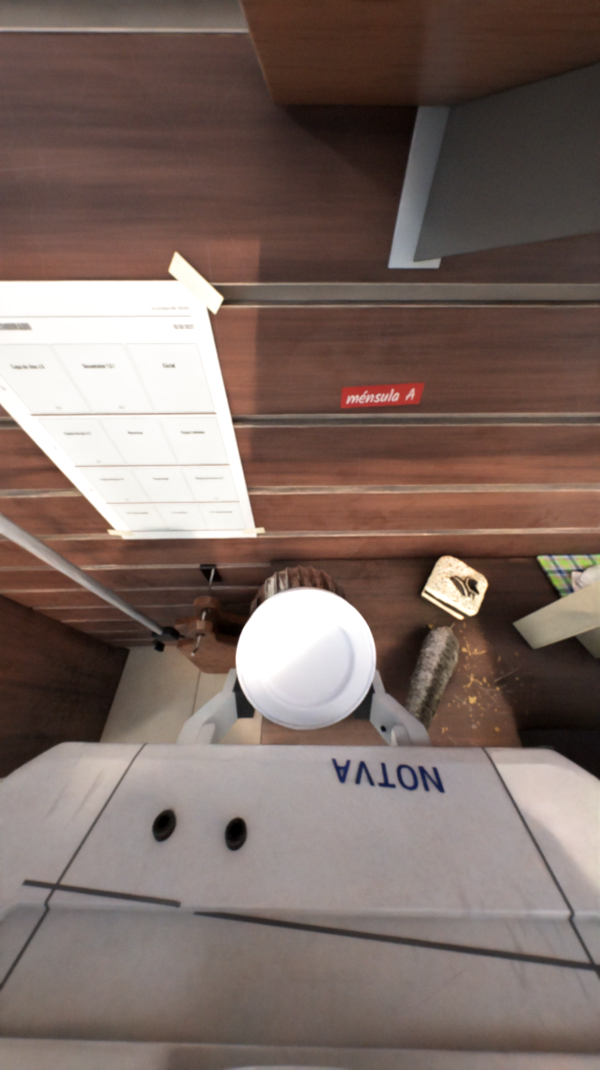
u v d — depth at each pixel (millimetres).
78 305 192
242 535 421
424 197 154
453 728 340
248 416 278
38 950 59
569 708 353
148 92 129
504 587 454
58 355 217
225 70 125
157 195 154
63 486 334
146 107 132
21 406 250
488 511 387
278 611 119
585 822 77
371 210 160
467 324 206
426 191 152
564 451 304
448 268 181
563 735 279
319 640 122
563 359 227
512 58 66
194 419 263
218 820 78
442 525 412
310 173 149
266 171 148
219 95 130
